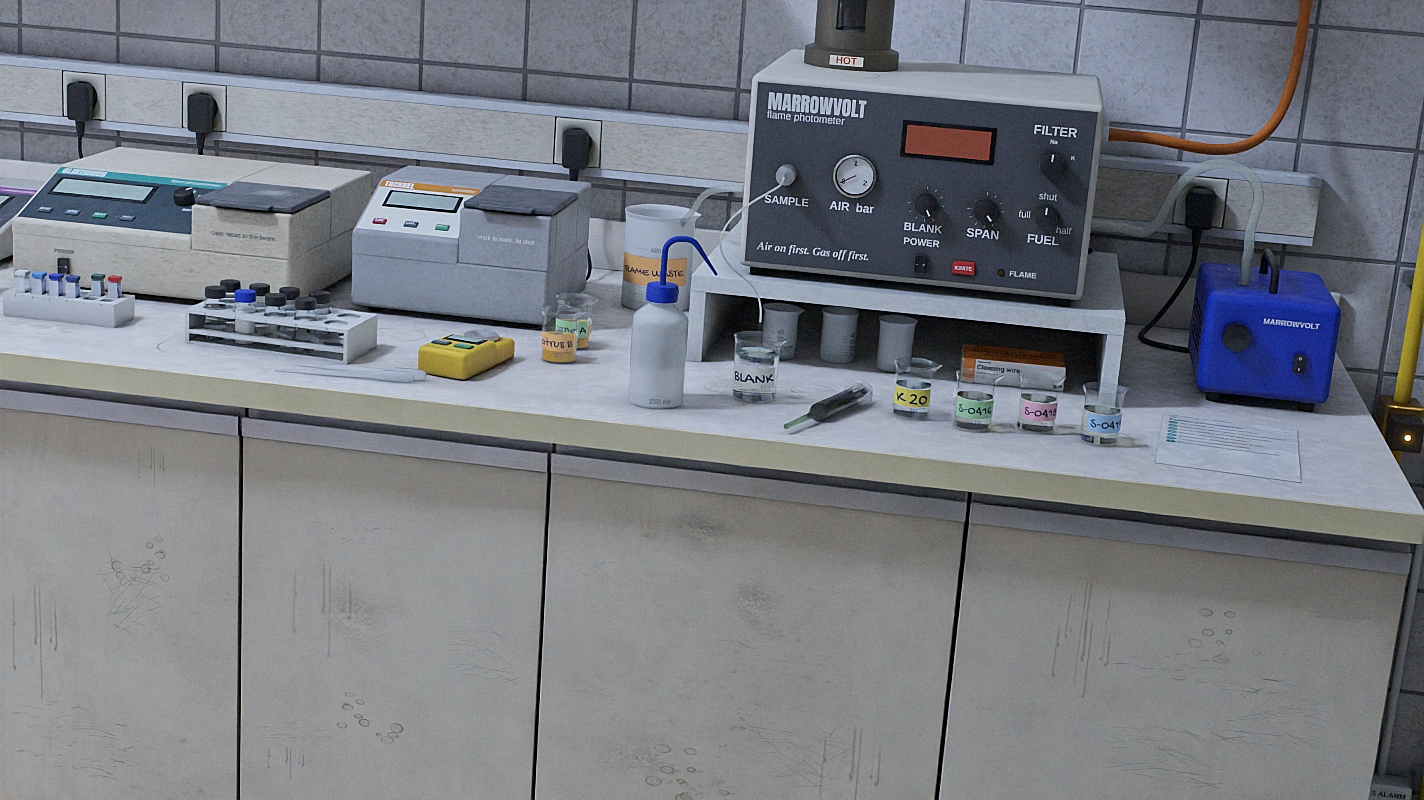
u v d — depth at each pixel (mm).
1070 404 2333
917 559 2153
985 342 2599
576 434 2147
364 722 2310
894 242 2344
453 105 2808
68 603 2334
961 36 2717
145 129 2891
